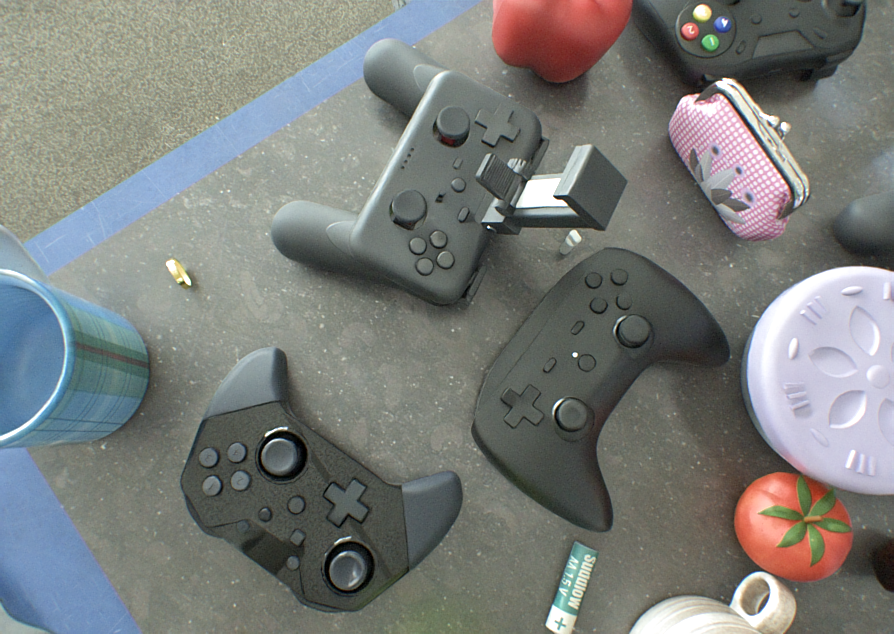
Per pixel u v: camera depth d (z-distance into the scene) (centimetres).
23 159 134.4
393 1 140.6
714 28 39.4
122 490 37.0
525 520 37.8
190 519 36.9
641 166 41.7
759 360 33.5
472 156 36.6
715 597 37.6
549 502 34.3
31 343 37.4
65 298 30.9
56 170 134.3
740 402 39.5
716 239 41.2
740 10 39.7
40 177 133.9
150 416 37.8
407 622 36.6
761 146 34.3
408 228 36.8
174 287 39.1
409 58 38.1
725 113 35.3
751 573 37.9
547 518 37.9
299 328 39.0
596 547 37.8
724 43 39.4
